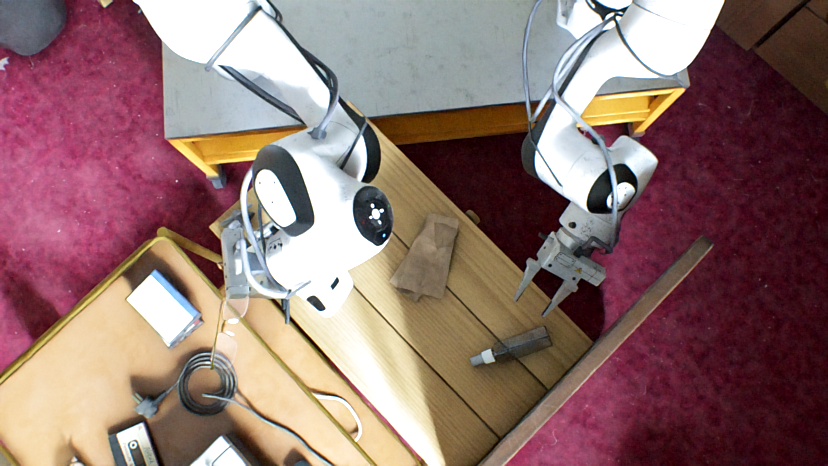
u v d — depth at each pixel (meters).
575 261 1.006
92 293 1.094
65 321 1.038
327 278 0.809
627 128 1.785
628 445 1.672
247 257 0.822
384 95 1.440
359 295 1.205
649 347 1.719
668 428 1.678
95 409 1.026
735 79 1.860
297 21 1.478
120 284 1.064
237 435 1.016
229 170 1.827
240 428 1.018
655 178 1.807
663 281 0.866
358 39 1.467
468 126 1.612
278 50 0.783
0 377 1.022
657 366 1.709
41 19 1.784
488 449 1.150
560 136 0.981
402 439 1.682
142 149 1.842
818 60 1.549
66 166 1.835
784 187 1.797
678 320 1.731
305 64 0.801
